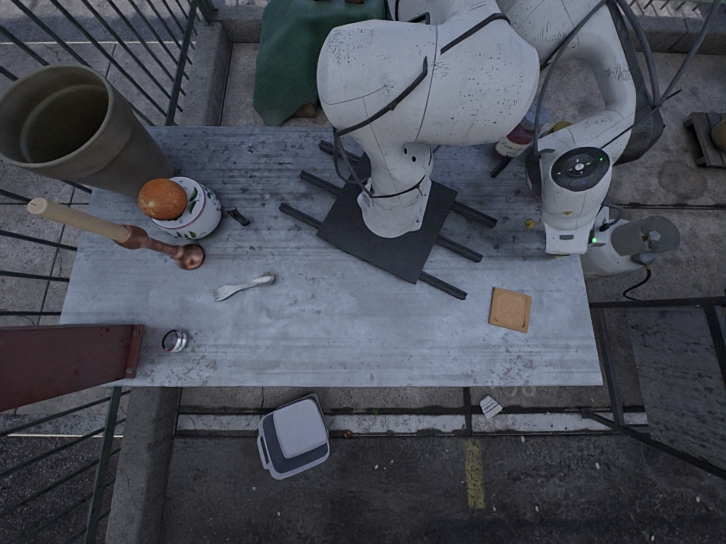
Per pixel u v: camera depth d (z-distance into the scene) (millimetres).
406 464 1189
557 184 361
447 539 1126
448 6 230
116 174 493
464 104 232
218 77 1574
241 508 1141
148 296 572
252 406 1234
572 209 380
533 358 555
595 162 333
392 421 1229
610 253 1078
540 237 616
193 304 570
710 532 1142
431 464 1190
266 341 555
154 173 566
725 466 752
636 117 341
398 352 554
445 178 647
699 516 1155
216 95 1555
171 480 1160
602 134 364
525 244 611
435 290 584
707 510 1161
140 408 1107
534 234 617
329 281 585
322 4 1076
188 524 1124
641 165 1556
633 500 1167
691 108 1657
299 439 1174
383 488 1166
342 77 228
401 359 551
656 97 324
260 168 646
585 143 377
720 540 1135
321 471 1178
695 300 823
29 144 467
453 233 615
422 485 1171
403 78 222
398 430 1220
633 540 1132
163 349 548
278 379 538
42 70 447
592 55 354
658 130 340
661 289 1387
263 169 645
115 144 448
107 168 469
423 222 592
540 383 544
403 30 216
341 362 548
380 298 579
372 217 538
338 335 560
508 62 216
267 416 1123
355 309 572
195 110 1443
